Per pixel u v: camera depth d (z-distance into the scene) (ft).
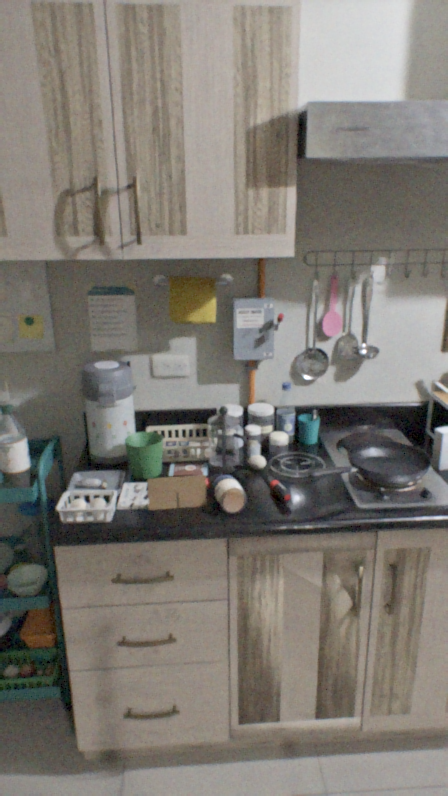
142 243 4.990
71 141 4.690
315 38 5.495
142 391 6.536
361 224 6.092
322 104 4.551
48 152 4.705
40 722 6.510
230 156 4.810
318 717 5.848
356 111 4.585
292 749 6.171
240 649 5.496
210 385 6.569
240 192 4.908
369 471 5.439
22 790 5.794
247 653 5.518
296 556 5.193
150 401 6.582
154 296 6.189
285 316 6.363
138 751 6.102
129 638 5.363
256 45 4.558
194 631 5.389
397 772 5.934
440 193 6.045
